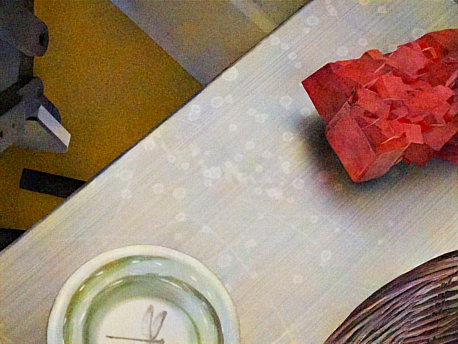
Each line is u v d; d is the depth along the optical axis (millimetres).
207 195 685
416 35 745
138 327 641
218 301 640
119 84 1384
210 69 1380
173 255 644
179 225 676
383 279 677
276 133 706
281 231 681
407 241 688
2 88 426
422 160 672
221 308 639
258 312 660
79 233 667
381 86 666
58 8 1416
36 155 1337
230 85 716
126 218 674
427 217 695
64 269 658
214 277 641
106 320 640
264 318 659
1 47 425
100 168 1339
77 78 1381
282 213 686
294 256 676
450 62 691
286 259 675
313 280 672
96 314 640
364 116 659
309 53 731
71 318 633
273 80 720
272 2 1220
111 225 671
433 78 678
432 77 679
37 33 423
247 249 675
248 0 1249
